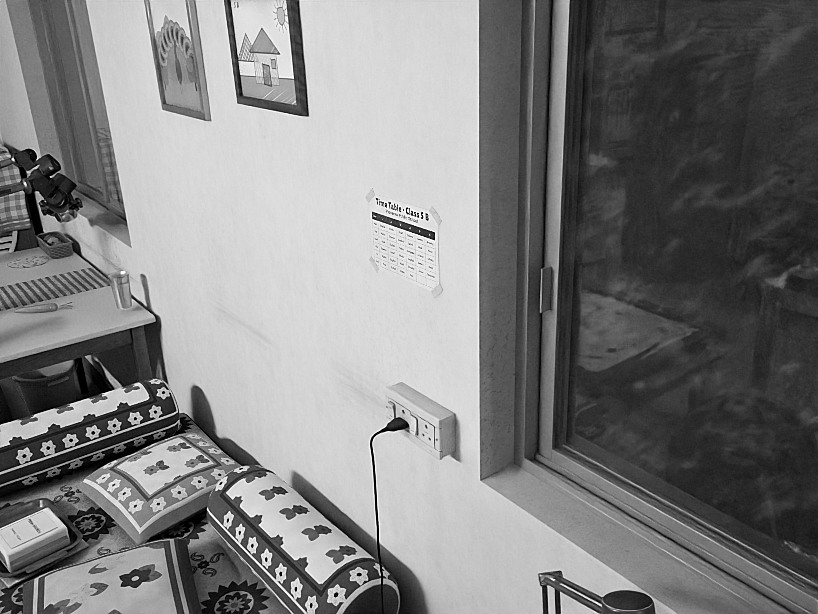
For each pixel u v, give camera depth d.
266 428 2.229
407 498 1.665
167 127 2.251
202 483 2.156
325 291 1.727
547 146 1.250
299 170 1.682
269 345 2.059
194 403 2.723
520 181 1.267
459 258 1.309
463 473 1.466
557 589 1.012
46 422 2.308
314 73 1.532
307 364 1.899
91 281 3.126
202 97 1.958
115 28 2.385
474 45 1.152
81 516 2.185
